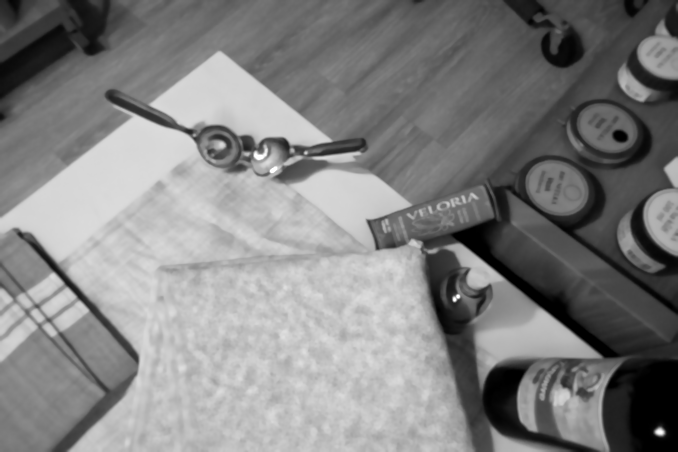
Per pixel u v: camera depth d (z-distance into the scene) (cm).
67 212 46.2
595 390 25.8
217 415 35.6
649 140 50.5
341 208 45.8
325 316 38.3
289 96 161.8
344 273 38.7
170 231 45.1
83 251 44.4
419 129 155.4
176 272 38.6
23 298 40.9
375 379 36.3
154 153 48.7
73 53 171.4
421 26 173.2
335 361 37.0
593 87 53.4
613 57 55.0
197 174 47.5
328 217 45.4
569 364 30.0
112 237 44.9
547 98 159.3
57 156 154.1
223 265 39.6
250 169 47.6
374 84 163.1
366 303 37.9
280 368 36.9
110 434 38.1
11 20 149.4
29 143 156.3
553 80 162.2
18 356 38.5
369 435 34.9
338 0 179.2
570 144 48.7
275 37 172.5
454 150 151.9
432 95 160.7
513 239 43.5
